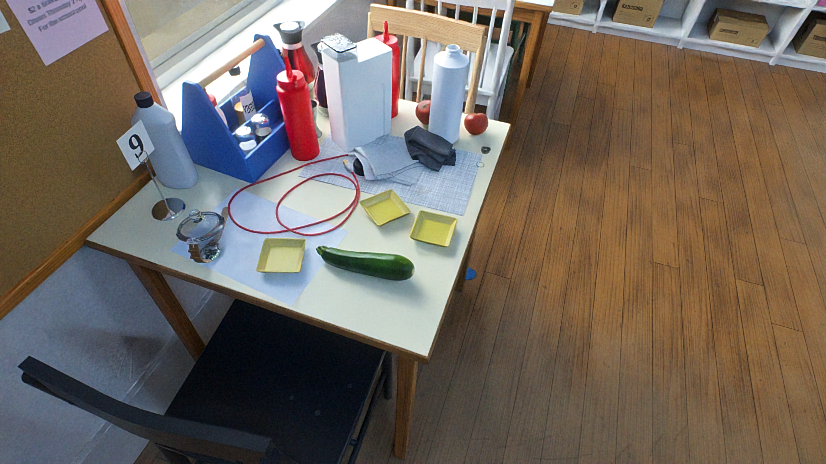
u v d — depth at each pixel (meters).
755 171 2.346
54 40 0.807
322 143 1.181
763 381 1.584
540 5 1.824
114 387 1.198
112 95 0.946
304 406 1.021
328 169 1.114
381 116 1.164
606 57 3.107
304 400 1.030
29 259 0.874
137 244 0.942
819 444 1.448
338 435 0.983
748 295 1.825
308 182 1.083
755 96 2.835
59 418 1.058
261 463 0.580
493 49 2.168
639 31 3.243
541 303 1.767
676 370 1.600
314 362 1.091
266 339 1.127
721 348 1.663
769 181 2.297
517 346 1.642
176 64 1.307
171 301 1.161
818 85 2.951
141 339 1.246
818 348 1.677
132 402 1.270
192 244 0.848
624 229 2.043
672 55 3.158
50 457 1.064
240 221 0.993
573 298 1.788
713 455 1.416
